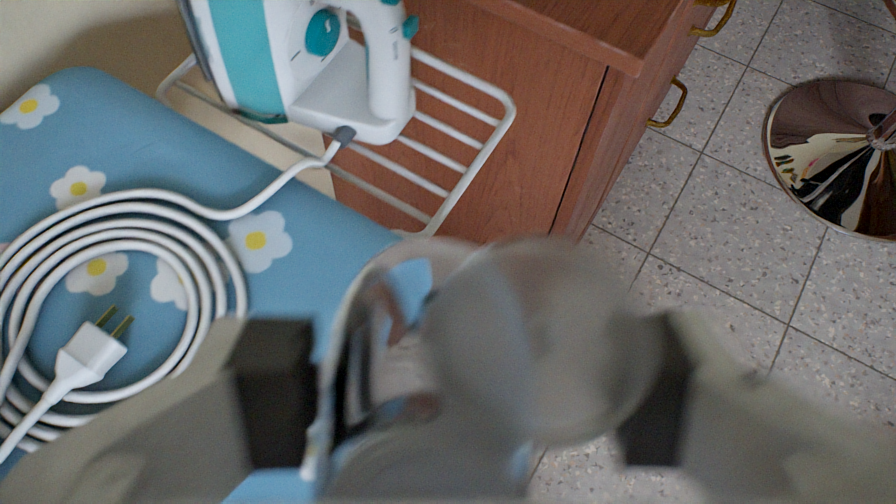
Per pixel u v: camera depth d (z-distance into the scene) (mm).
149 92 679
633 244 1437
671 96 1621
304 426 98
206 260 440
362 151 530
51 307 428
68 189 467
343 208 471
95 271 440
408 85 494
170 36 667
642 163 1531
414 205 1060
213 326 101
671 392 91
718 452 89
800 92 1616
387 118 511
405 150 942
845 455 72
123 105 502
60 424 392
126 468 73
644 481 1219
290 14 456
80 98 502
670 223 1462
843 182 1480
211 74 512
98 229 448
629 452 96
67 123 492
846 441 74
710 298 1385
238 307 426
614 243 1436
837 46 1707
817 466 71
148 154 482
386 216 1150
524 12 613
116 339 408
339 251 451
